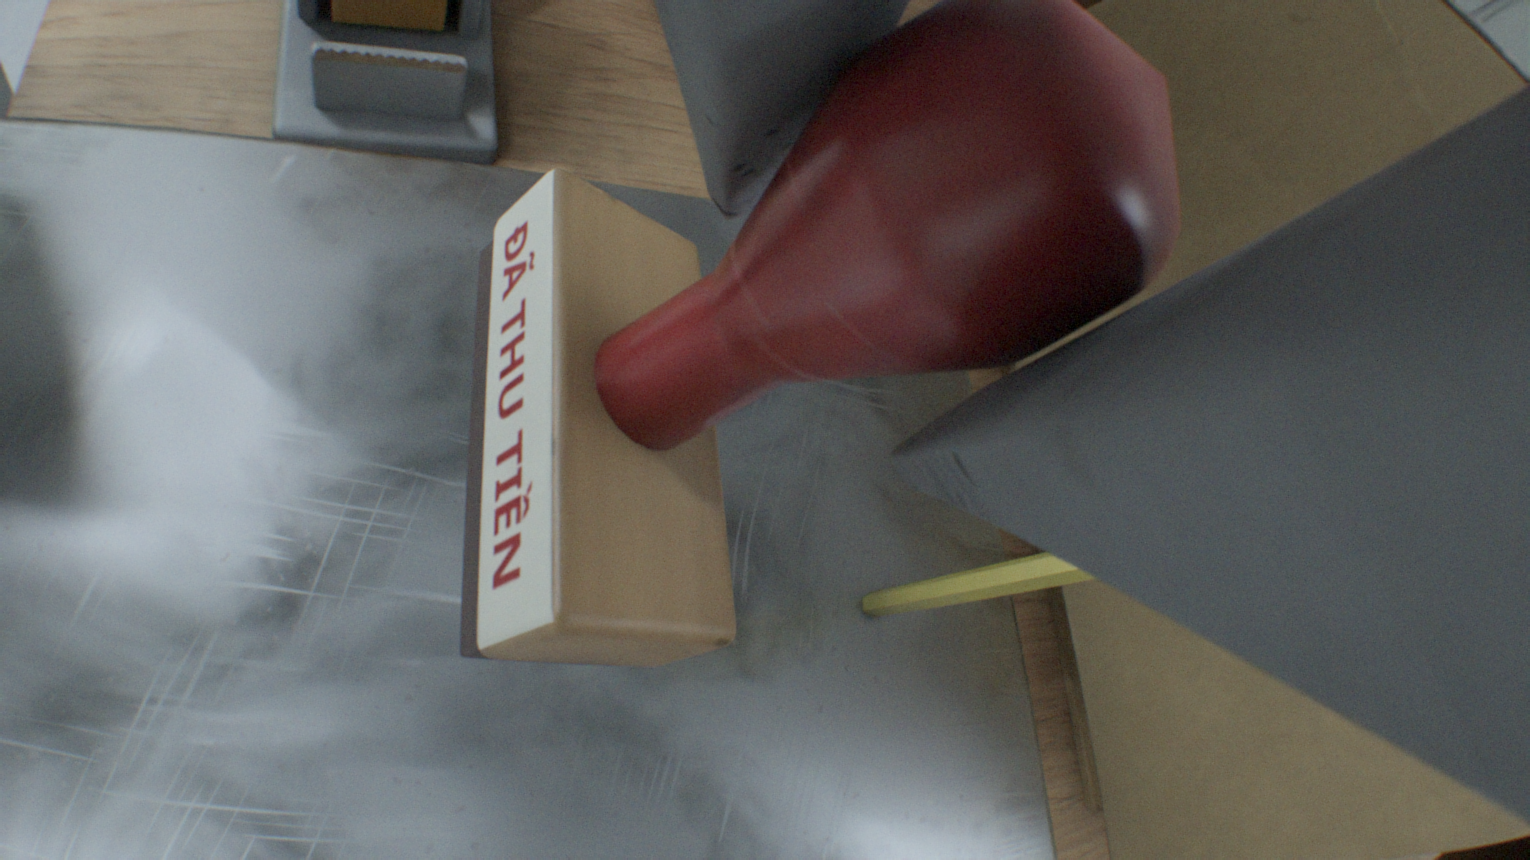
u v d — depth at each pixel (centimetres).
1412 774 20.3
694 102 5.3
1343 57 24.6
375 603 17.3
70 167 16.9
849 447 24.4
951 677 23.4
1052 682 36.9
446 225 20.9
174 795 14.4
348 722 16.3
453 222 21.0
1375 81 23.9
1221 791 23.4
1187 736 24.4
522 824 17.2
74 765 13.6
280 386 17.8
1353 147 24.1
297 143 19.8
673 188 36.2
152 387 16.5
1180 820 24.0
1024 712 24.1
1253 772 23.0
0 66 40.9
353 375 18.6
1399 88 23.4
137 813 13.9
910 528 24.4
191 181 18.2
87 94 25.9
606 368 6.6
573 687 18.6
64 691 14.0
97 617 14.7
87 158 17.2
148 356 16.6
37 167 16.5
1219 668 24.2
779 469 23.0
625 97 36.7
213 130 27.7
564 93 35.3
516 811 17.2
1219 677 24.1
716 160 5.8
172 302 17.2
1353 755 21.4
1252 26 26.7
